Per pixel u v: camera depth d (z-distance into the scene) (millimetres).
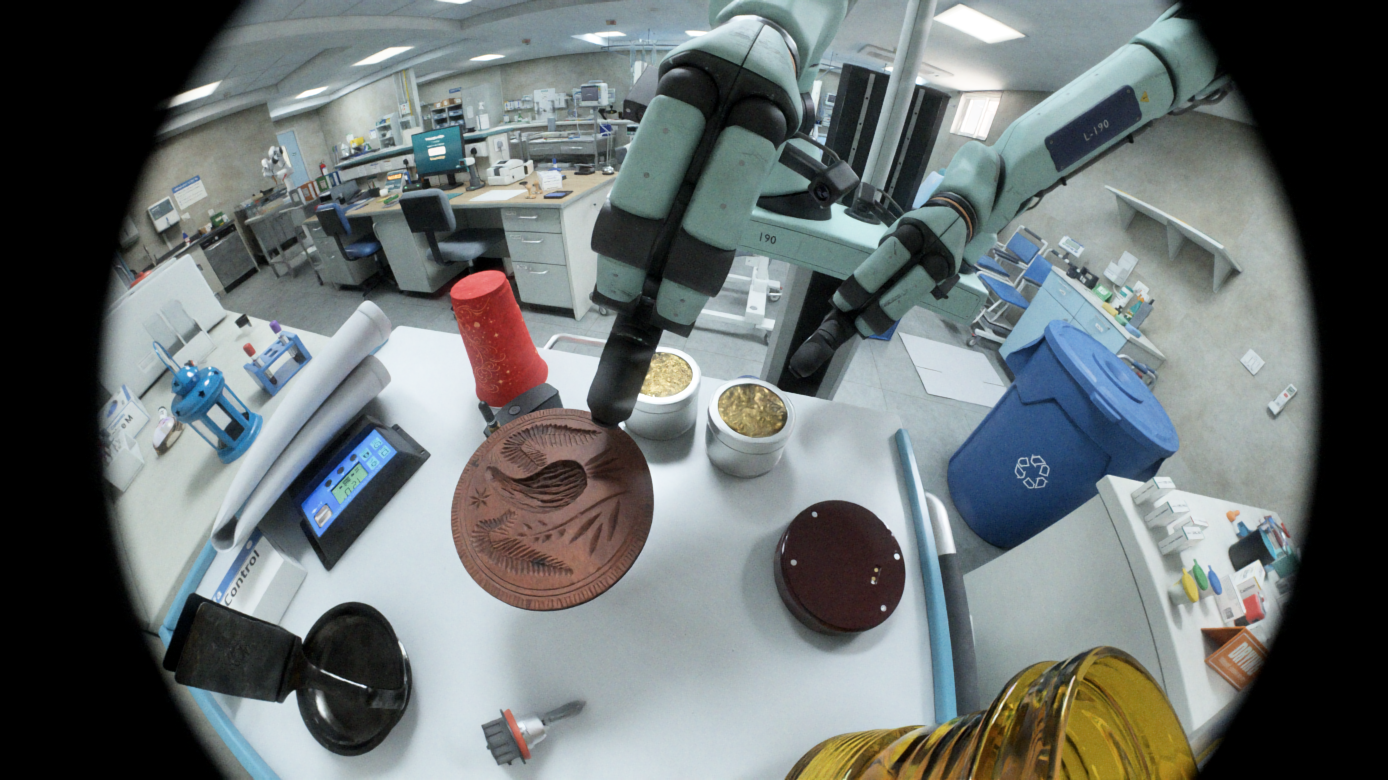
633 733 142
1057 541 477
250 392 313
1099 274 1583
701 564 218
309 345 408
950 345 2326
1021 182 225
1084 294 1410
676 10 2652
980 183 237
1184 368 932
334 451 191
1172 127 729
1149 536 302
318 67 1699
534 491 154
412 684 130
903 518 254
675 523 237
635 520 147
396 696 108
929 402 1832
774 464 276
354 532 179
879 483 276
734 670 173
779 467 280
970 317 534
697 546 227
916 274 230
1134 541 307
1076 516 447
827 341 294
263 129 1935
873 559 206
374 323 214
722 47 91
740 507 251
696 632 187
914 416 1734
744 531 238
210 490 193
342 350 189
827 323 302
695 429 298
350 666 118
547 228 1581
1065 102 161
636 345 166
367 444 210
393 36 1856
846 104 577
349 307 1962
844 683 168
